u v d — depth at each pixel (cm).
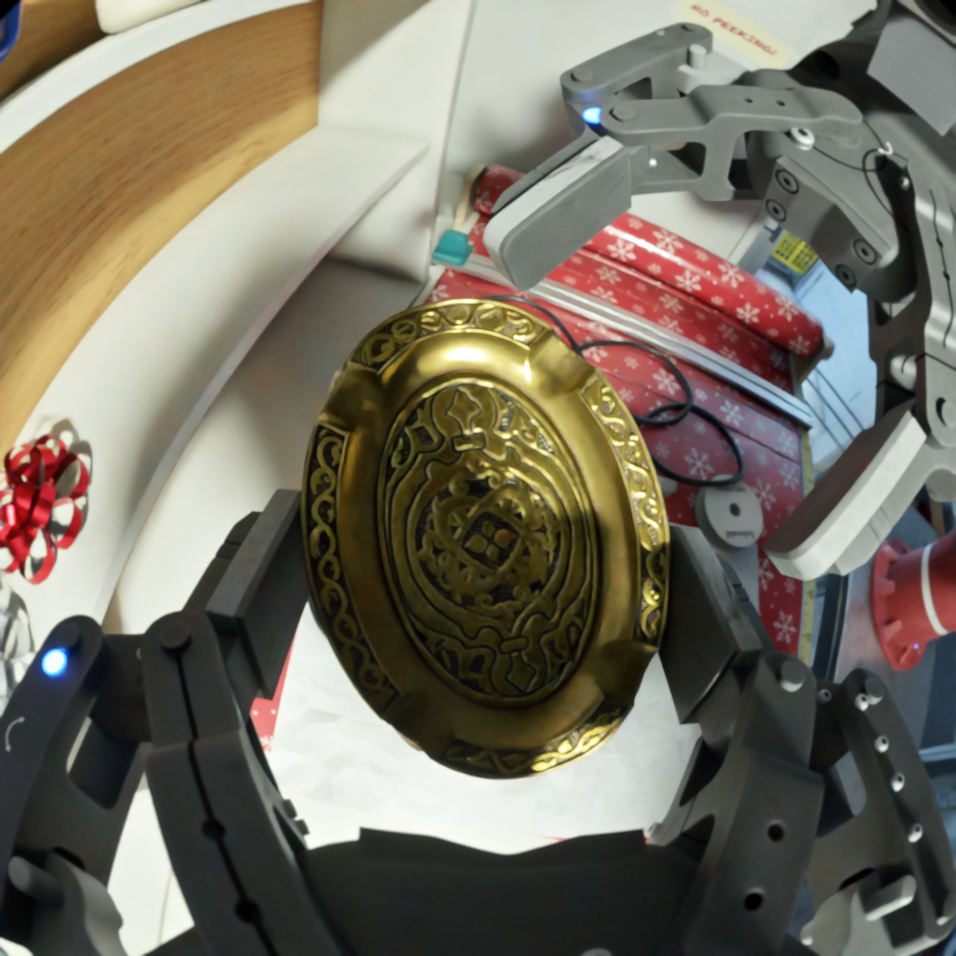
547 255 9.5
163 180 20.8
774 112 6.2
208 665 5.1
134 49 5.7
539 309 51.8
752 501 44.4
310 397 42.5
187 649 5.2
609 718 8.6
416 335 9.0
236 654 6.0
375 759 31.1
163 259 24.0
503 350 9.4
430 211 41.7
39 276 14.8
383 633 8.6
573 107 8.5
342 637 8.3
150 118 16.0
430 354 9.3
